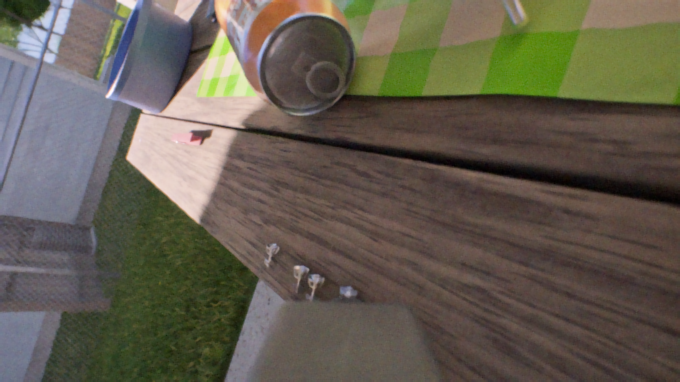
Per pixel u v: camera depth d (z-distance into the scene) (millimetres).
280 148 235
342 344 56
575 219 100
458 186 130
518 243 109
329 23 156
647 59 95
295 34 153
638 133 93
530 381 98
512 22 122
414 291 133
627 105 97
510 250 111
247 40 156
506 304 108
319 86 178
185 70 484
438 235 131
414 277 134
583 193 100
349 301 129
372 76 179
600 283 92
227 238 262
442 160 149
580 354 92
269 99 168
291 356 53
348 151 182
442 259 127
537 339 99
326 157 195
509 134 120
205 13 479
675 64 90
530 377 98
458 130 135
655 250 86
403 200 147
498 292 110
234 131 302
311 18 151
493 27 133
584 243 97
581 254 97
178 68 478
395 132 160
